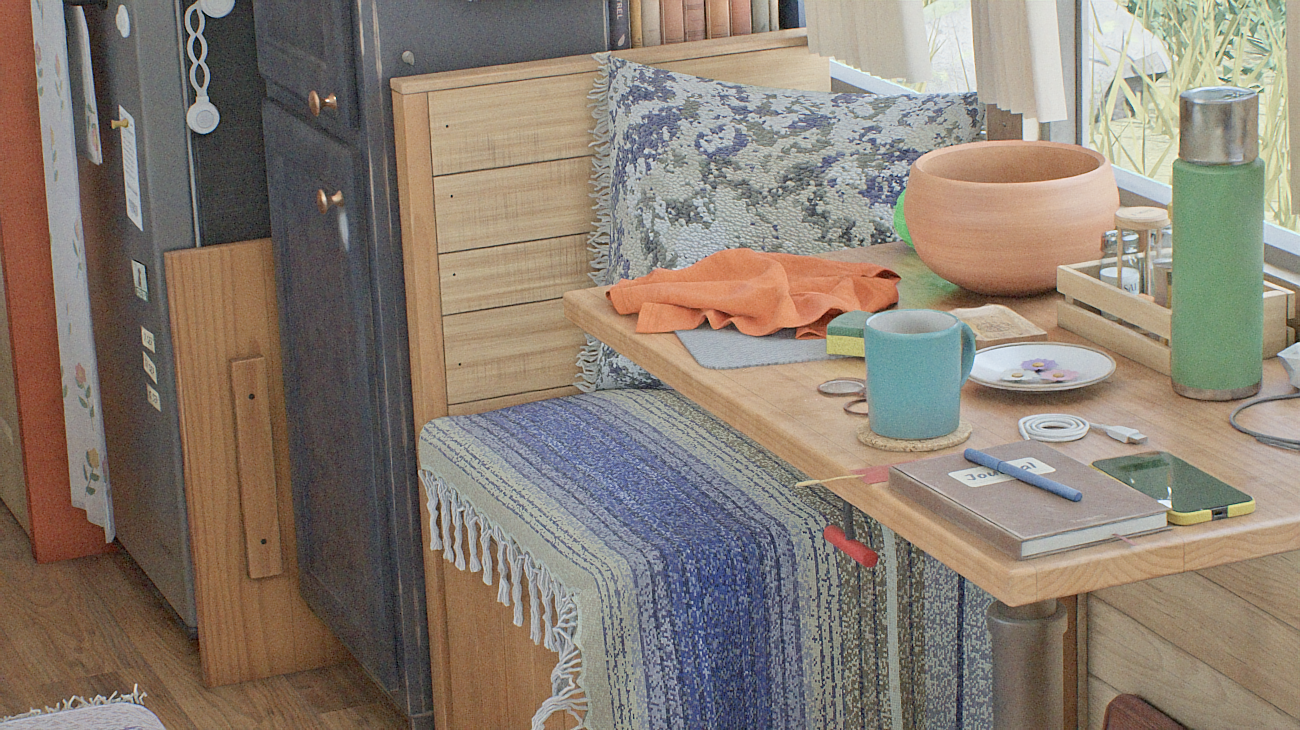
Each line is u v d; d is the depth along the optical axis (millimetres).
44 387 4694
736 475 3416
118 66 4135
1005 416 2817
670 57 3737
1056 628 3007
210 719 4155
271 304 4153
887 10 3596
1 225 4615
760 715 3297
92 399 4354
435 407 3734
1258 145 2795
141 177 4108
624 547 3252
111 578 4685
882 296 3161
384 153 3682
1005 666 3024
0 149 4580
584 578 3247
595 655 3210
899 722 3348
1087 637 3444
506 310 3740
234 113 4101
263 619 4260
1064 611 3023
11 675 4335
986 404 2853
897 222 3362
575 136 3719
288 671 4294
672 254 3644
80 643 4438
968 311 3104
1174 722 3268
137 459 4396
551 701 3205
